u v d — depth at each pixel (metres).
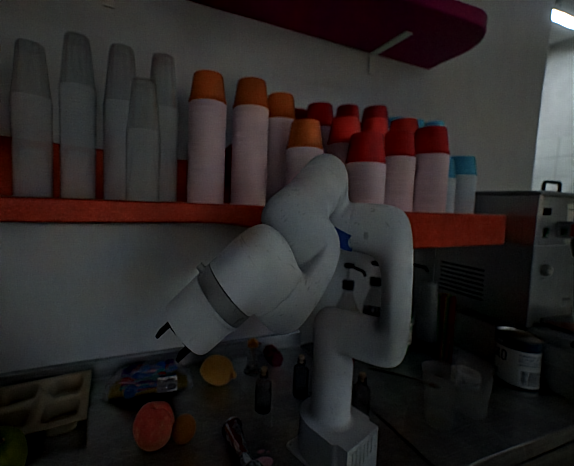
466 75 1.326
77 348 0.829
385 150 0.779
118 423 0.679
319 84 1.052
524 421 0.751
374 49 1.092
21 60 0.735
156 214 0.672
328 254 0.389
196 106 0.734
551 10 1.506
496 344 0.920
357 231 0.492
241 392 0.806
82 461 0.582
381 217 0.475
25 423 0.628
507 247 0.996
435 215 0.763
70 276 0.809
